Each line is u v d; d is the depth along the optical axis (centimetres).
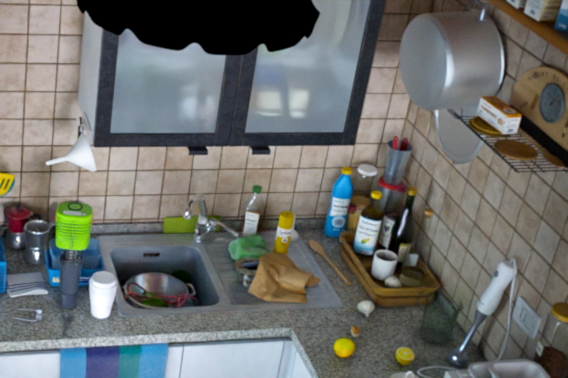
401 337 341.0
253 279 354.1
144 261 377.9
